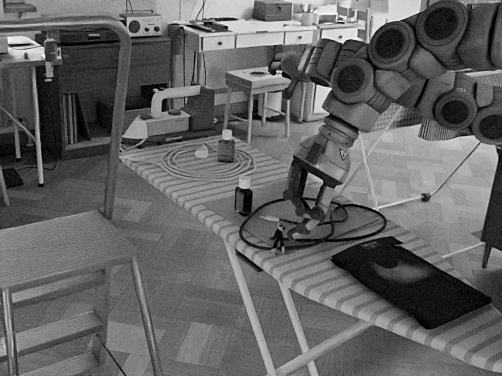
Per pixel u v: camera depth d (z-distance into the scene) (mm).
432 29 892
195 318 2563
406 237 1344
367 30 5014
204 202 1447
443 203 3745
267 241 1290
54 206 3418
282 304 2689
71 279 1700
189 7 4591
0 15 3317
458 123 1219
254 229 1335
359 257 1205
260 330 1514
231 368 2297
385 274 1152
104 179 3786
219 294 2731
